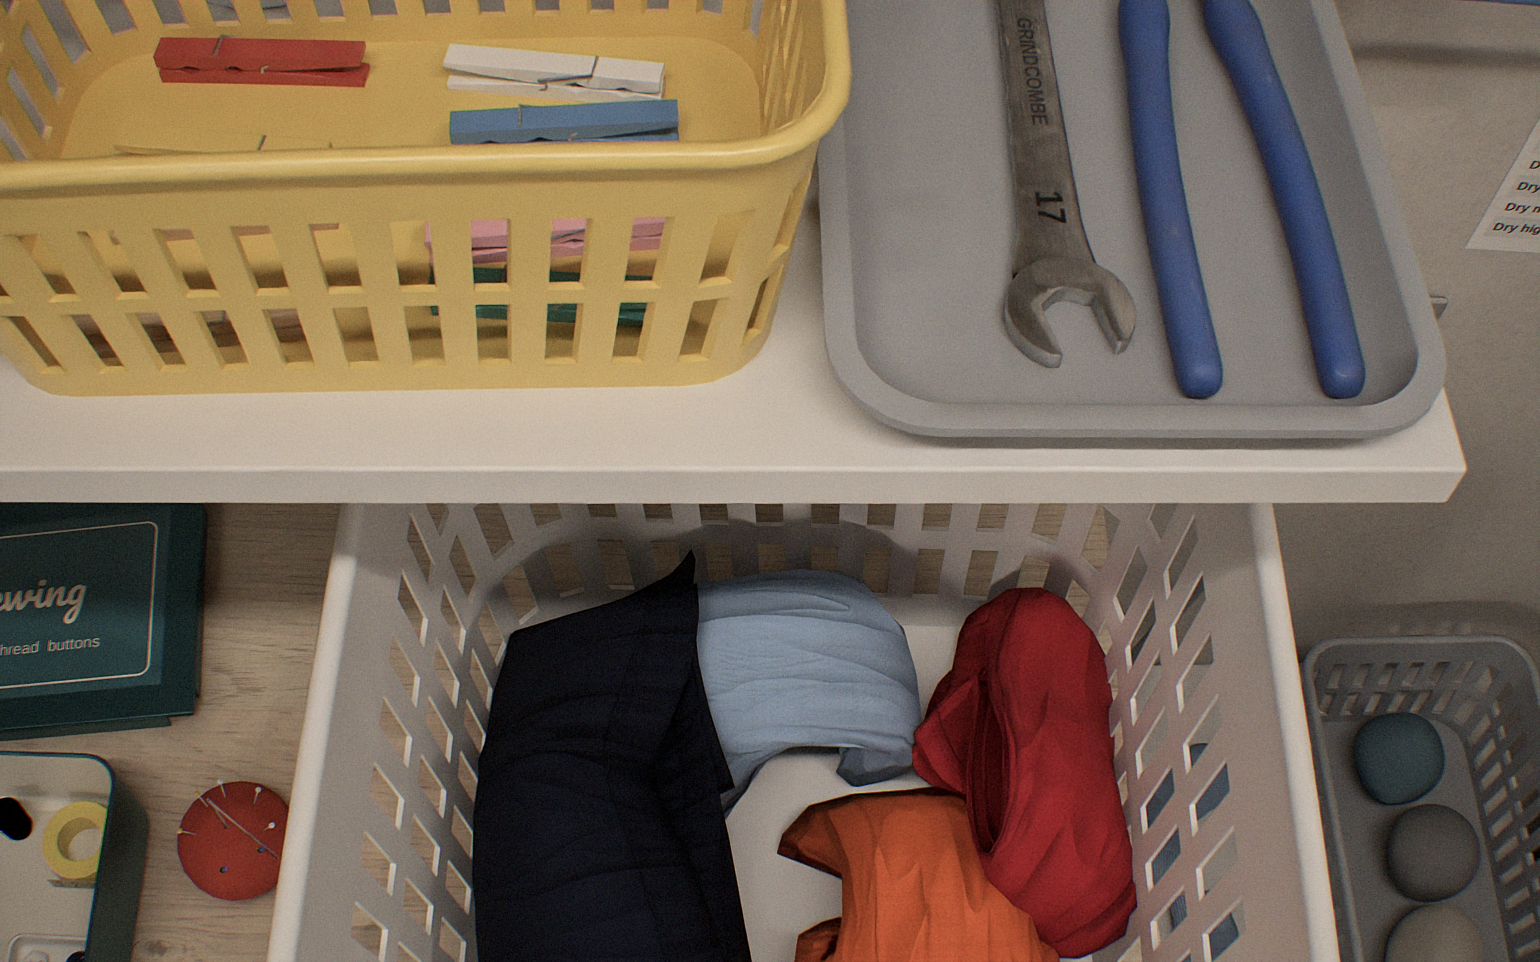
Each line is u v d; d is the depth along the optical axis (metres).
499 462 0.462
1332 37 0.541
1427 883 1.084
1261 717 0.627
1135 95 0.528
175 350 0.474
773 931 0.801
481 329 0.482
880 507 0.941
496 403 0.473
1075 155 0.529
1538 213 0.808
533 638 0.813
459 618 0.782
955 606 0.882
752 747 0.753
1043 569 0.923
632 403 0.475
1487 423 0.971
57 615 0.868
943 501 0.480
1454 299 0.869
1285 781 0.598
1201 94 0.548
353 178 0.384
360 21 0.541
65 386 0.464
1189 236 0.495
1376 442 0.476
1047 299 0.487
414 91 0.536
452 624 0.891
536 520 0.929
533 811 0.686
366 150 0.376
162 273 0.415
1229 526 0.679
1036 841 0.717
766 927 0.802
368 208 0.395
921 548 0.842
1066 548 0.825
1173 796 0.712
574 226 0.489
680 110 0.534
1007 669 0.769
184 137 0.505
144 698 0.844
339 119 0.528
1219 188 0.524
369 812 0.636
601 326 0.448
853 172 0.507
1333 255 0.493
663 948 0.675
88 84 0.534
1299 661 1.238
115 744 0.844
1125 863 0.748
